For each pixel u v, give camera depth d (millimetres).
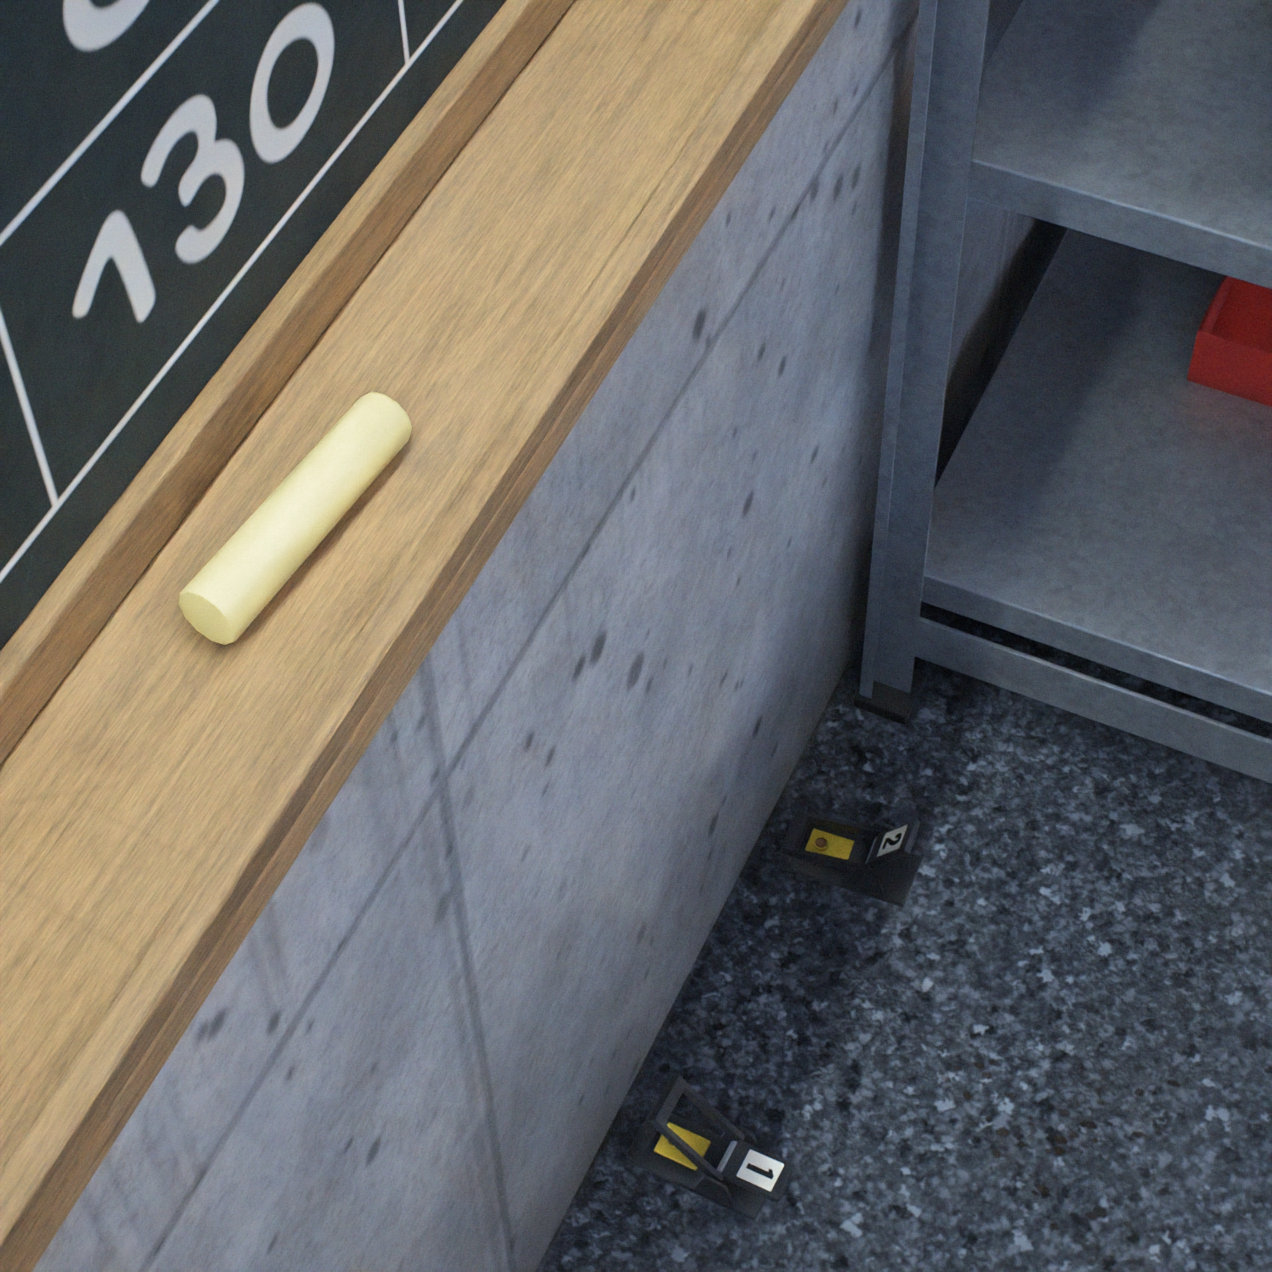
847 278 1536
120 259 697
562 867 1374
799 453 1569
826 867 1834
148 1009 649
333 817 1026
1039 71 1552
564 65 904
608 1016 1589
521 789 1256
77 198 666
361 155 819
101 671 735
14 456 680
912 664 1893
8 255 644
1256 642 1773
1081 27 1578
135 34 665
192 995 670
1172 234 1475
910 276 1564
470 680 1129
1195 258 1481
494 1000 1335
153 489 746
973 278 1905
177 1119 975
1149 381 1934
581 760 1339
